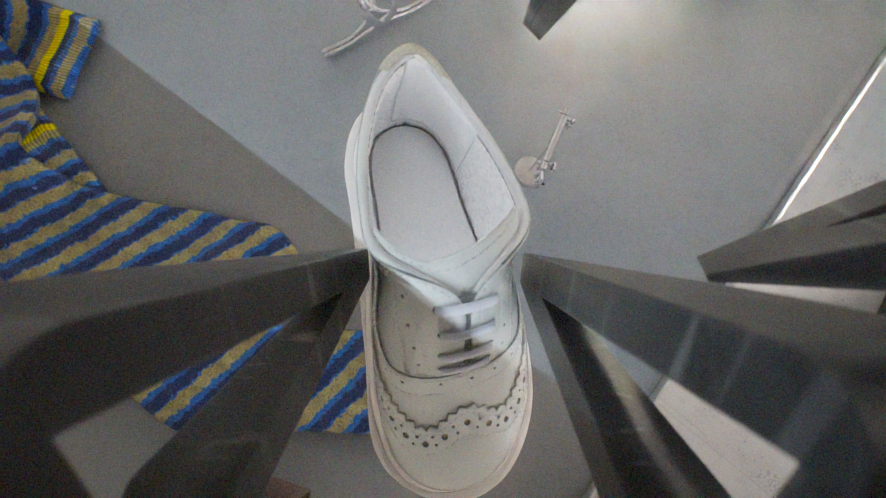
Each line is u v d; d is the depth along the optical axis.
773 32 0.310
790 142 0.298
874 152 0.289
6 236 0.241
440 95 0.088
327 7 0.293
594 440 0.059
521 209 0.080
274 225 0.268
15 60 0.252
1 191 0.239
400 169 0.121
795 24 0.313
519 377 0.101
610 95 0.295
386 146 0.122
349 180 0.116
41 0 0.282
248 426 0.057
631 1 0.308
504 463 0.110
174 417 0.240
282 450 0.062
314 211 0.271
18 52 0.267
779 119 0.300
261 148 0.275
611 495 0.054
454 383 0.089
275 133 0.277
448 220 0.122
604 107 0.293
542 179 0.226
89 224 0.245
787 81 0.305
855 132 0.291
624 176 0.286
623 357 0.268
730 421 0.256
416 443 0.094
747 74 0.304
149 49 0.281
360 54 0.289
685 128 0.295
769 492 0.251
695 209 0.286
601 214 0.281
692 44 0.305
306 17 0.291
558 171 0.284
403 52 0.077
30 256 0.241
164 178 0.268
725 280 0.059
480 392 0.094
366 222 0.072
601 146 0.289
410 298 0.072
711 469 0.251
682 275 0.278
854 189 0.284
